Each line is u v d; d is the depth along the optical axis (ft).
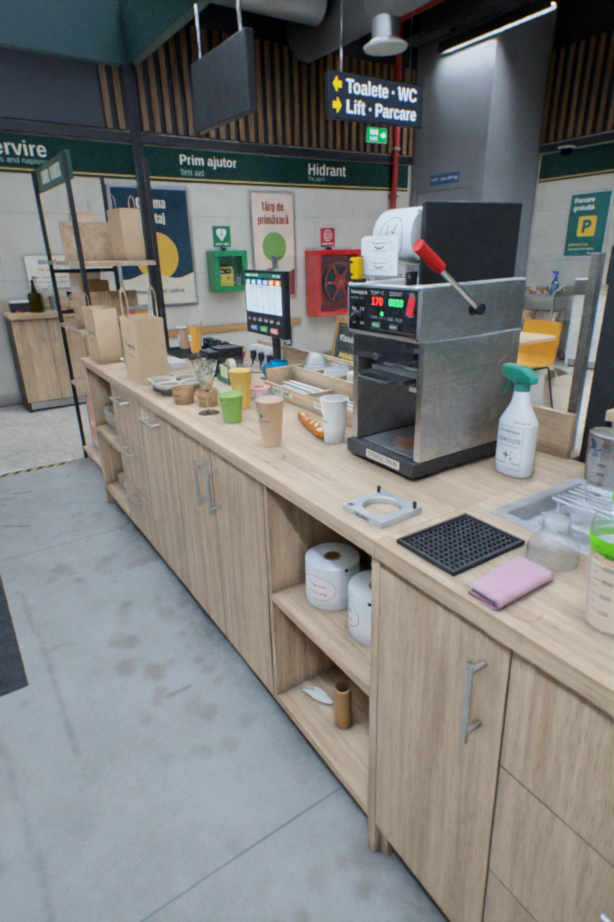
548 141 22.900
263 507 5.098
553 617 2.873
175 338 21.145
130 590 8.343
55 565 9.072
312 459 5.078
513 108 21.797
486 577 3.102
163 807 5.122
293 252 22.768
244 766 5.486
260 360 8.853
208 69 9.024
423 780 3.854
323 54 20.147
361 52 22.077
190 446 6.417
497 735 3.138
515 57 21.141
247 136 20.531
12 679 6.670
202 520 6.620
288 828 4.909
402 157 24.430
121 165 18.512
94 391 10.486
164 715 6.103
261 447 5.418
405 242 4.116
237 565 5.966
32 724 6.057
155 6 10.211
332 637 4.743
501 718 3.081
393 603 3.699
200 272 20.971
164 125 18.905
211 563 6.677
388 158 24.048
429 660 3.506
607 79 20.594
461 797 3.538
